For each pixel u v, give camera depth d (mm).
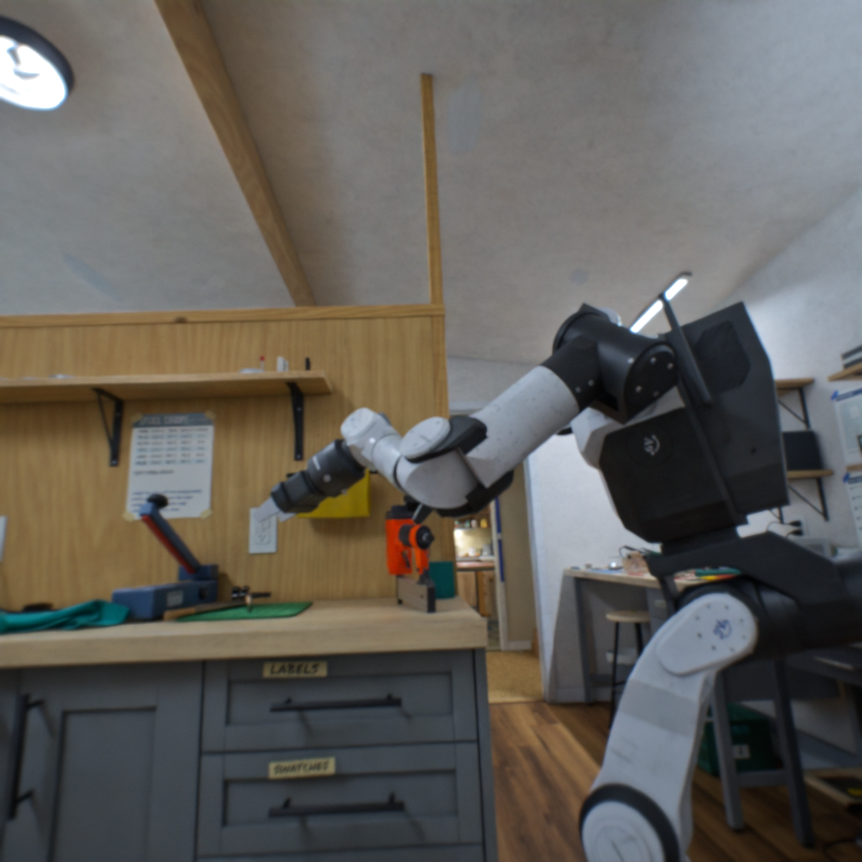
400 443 848
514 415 725
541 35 1618
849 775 1879
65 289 3289
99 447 1481
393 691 895
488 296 3238
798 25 1513
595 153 2049
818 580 735
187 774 855
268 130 2112
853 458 2143
